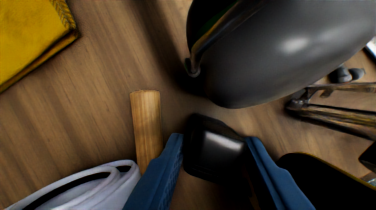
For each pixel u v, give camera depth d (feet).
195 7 0.211
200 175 0.298
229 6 0.180
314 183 0.290
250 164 0.290
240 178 0.550
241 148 0.289
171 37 0.518
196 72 0.258
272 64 0.176
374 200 0.231
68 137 0.559
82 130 0.555
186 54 0.521
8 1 0.493
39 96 0.551
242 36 0.180
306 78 0.217
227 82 0.212
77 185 0.459
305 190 0.279
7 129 0.565
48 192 0.413
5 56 0.506
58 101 0.550
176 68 0.526
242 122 0.533
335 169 0.307
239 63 0.190
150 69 0.529
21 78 0.548
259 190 0.241
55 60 0.538
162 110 0.539
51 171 0.572
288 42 0.166
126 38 0.524
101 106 0.546
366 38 0.177
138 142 0.473
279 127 0.530
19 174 0.578
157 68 0.528
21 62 0.500
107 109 0.546
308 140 0.530
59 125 0.557
